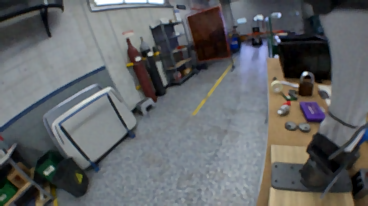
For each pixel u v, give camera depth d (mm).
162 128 1897
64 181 931
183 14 3924
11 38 832
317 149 172
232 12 7727
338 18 51
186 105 2303
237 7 7332
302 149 253
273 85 527
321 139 146
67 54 1557
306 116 331
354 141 86
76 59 1686
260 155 1024
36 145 1233
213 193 884
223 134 1423
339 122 100
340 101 90
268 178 248
